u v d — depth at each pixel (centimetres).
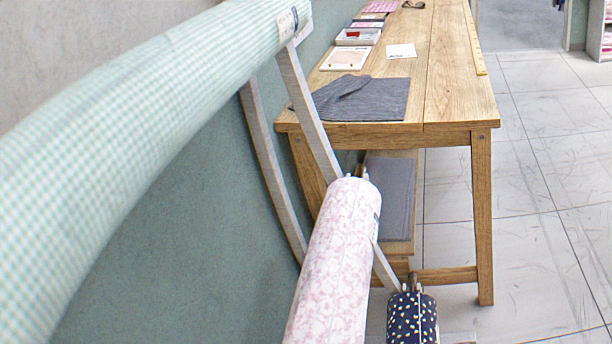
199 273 34.3
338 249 45.9
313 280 39.2
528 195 163.3
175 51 23.6
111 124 14.1
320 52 110.3
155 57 21.2
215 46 28.7
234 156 53.8
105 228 10.5
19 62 12.2
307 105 61.1
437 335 65.4
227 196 48.7
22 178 5.3
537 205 156.7
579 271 120.2
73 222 7.7
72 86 13.1
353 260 45.7
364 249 49.6
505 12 489.5
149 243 26.2
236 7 36.3
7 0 10.9
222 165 49.3
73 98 12.2
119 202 12.6
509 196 162.1
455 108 87.4
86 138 11.5
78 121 11.5
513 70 308.6
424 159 185.4
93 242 8.9
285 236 67.6
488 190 90.9
